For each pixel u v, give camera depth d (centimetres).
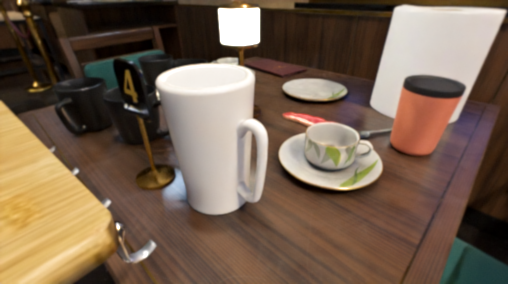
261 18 167.7
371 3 123.3
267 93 76.7
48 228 12.5
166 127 58.2
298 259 29.4
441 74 52.4
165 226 33.7
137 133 49.4
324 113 64.0
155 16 197.3
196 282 27.2
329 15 136.3
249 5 48.6
